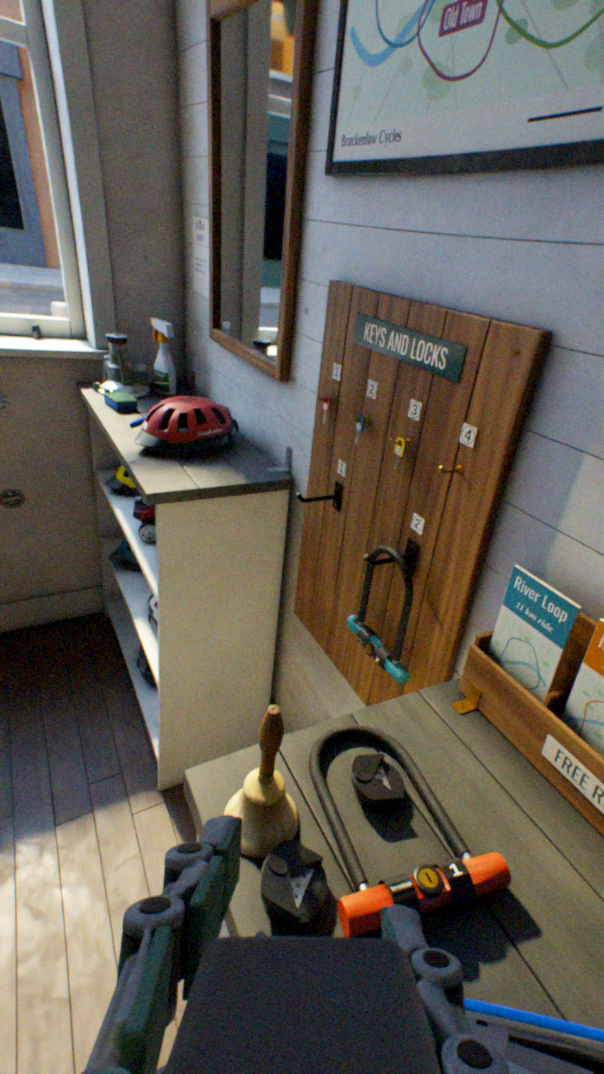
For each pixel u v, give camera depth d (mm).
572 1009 550
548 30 700
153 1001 126
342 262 1127
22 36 1698
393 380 996
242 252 1499
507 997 548
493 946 580
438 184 884
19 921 1413
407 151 913
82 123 1689
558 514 762
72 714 1923
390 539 1066
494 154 768
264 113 1300
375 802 667
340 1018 78
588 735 717
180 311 2018
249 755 729
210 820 219
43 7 1676
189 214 1838
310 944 94
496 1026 498
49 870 1507
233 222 1522
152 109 1758
